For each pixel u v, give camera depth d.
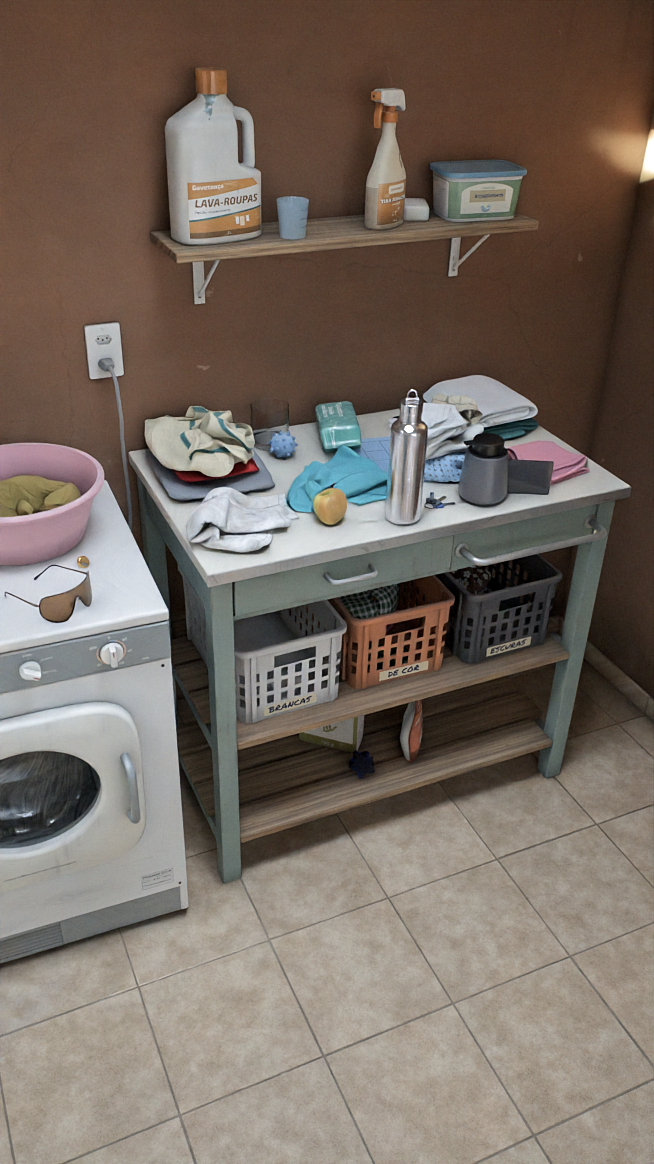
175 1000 2.105
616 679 3.005
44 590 1.871
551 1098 1.946
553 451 2.297
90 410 2.228
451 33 2.136
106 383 2.211
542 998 2.129
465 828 2.529
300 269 2.263
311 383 2.423
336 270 2.301
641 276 2.577
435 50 2.140
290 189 2.162
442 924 2.282
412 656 2.333
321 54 2.048
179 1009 2.087
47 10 1.815
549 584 2.369
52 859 1.985
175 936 2.238
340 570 2.024
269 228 2.128
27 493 2.066
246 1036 2.040
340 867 2.414
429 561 2.111
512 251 2.468
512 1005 2.113
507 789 2.650
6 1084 1.946
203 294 2.193
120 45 1.890
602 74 2.328
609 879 2.403
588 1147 1.870
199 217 1.961
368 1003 2.108
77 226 2.021
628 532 2.829
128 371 2.218
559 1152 1.861
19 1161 1.827
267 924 2.270
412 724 2.464
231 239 2.015
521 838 2.506
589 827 2.546
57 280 2.058
